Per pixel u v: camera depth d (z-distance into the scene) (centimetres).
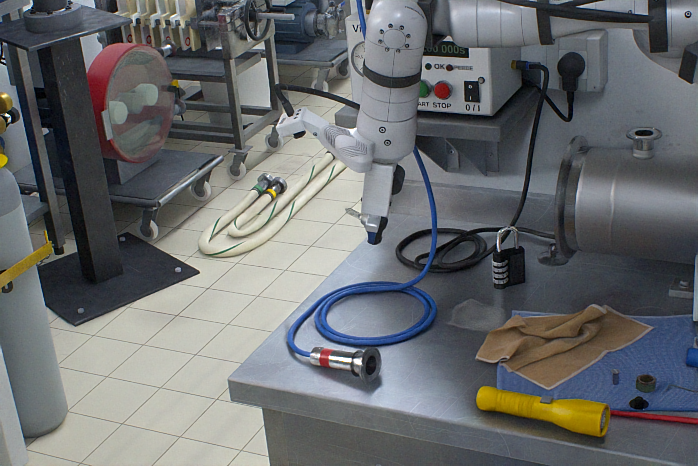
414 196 205.4
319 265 382.5
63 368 337.7
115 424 309.6
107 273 382.5
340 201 427.0
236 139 444.6
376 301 180.3
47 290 380.2
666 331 164.9
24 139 467.1
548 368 158.9
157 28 449.2
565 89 179.3
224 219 414.2
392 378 160.5
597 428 142.2
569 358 160.7
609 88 183.8
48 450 301.4
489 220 200.9
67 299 373.3
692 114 179.8
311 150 475.0
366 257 194.1
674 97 179.9
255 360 167.8
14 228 284.5
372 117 143.9
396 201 207.4
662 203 162.9
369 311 177.7
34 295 293.9
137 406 316.5
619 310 171.5
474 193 199.9
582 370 157.8
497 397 149.3
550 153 192.9
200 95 542.7
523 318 170.5
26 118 385.2
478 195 199.8
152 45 449.7
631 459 140.8
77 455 298.4
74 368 337.2
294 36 533.4
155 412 313.1
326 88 530.8
